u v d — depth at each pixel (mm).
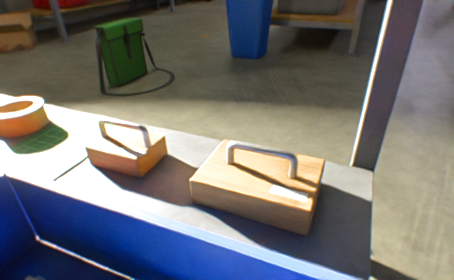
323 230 416
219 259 259
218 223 432
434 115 1244
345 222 428
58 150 606
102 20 3458
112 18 3561
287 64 1880
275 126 1198
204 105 1387
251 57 1985
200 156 580
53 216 349
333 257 379
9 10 2748
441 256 668
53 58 2135
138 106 1396
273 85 1580
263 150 438
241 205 428
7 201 353
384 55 435
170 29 2913
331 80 1621
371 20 3045
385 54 434
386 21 414
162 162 566
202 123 1236
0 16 2459
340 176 517
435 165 953
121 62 1589
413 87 1508
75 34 2825
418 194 841
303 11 2124
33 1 2928
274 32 2680
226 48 2249
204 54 2124
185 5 4392
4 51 2333
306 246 394
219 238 257
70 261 367
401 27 411
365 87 1524
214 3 4502
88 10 3520
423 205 804
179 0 4943
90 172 545
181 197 482
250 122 1233
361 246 392
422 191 851
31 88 1633
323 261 374
